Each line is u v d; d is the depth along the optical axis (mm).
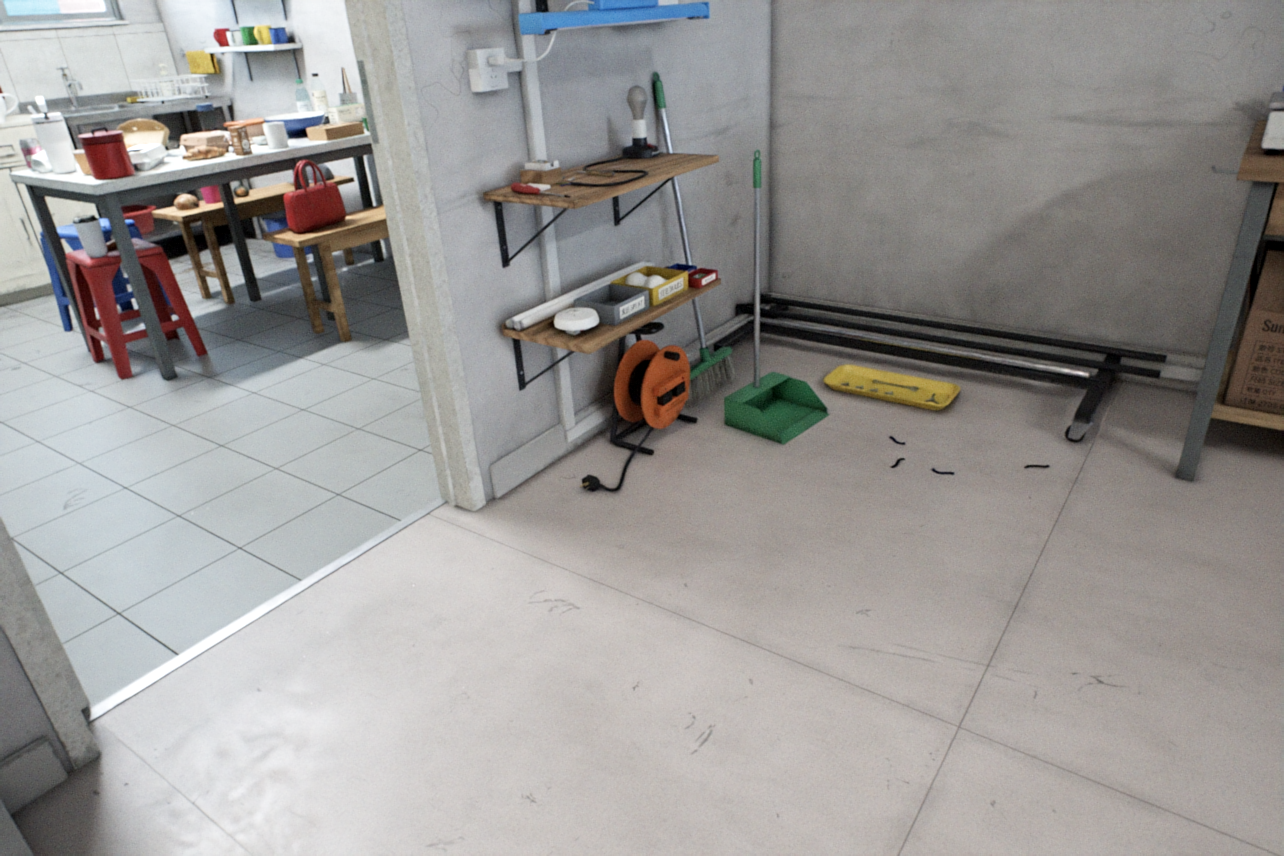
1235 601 1734
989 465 2281
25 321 3994
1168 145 2405
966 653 1644
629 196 2478
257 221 5248
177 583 2008
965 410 2585
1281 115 1831
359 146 3656
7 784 1413
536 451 2365
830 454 2387
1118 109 2440
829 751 1450
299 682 1680
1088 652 1627
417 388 2990
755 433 2516
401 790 1429
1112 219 2561
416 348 2078
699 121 2691
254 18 4532
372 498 2315
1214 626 1672
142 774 1493
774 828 1322
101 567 2088
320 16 4227
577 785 1417
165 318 3586
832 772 1411
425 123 1828
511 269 2142
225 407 2937
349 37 4167
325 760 1497
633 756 1465
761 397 2699
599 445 2518
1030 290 2782
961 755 1427
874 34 2744
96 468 2574
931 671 1606
